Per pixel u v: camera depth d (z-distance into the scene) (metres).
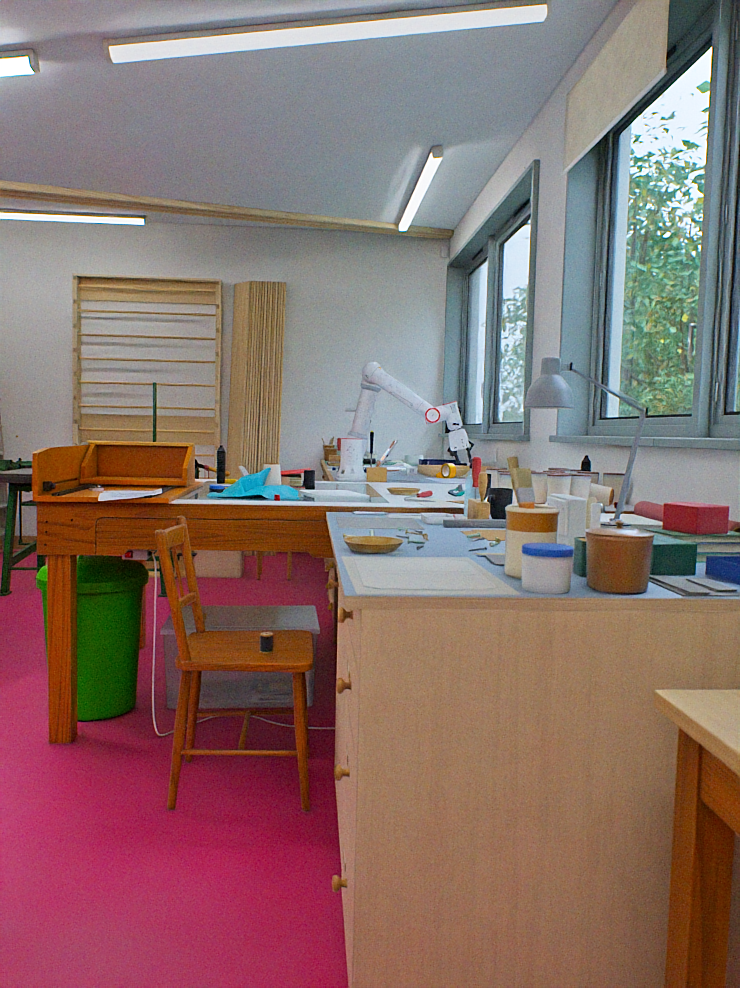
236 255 7.165
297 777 2.595
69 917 1.828
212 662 2.320
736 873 1.482
